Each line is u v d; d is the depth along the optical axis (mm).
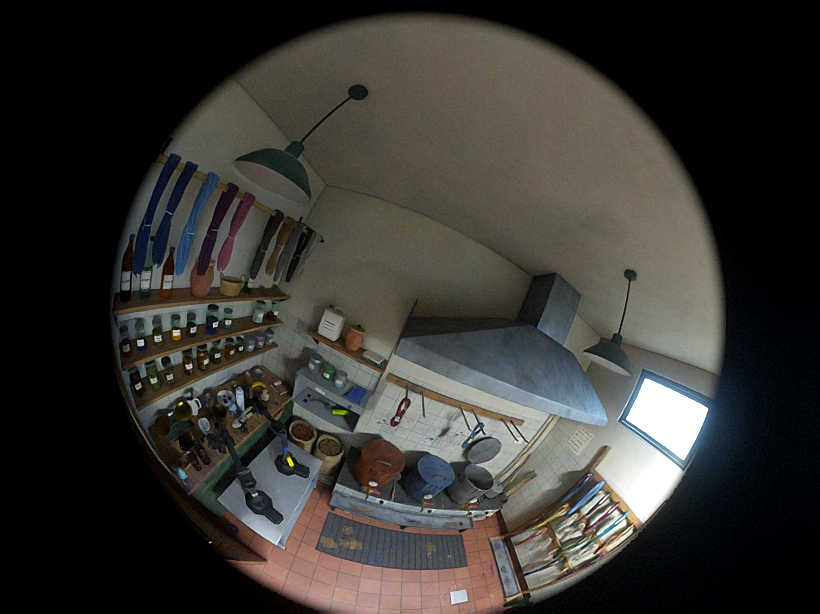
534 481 1356
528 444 1689
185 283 411
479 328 939
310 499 972
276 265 955
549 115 171
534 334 1038
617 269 551
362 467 1194
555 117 164
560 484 994
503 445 1695
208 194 227
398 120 443
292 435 1261
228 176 382
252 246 915
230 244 500
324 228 1394
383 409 1603
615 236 406
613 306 851
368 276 1455
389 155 728
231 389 952
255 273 775
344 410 1477
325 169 1023
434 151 603
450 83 199
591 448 958
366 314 1493
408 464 1710
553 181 434
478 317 1503
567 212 535
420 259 1442
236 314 996
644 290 440
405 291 1473
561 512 619
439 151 593
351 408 1278
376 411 1606
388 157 750
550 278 1169
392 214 1390
